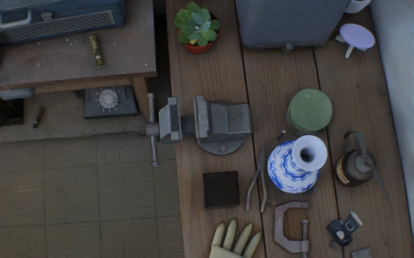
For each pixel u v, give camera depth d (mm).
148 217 1852
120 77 1109
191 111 1175
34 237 1813
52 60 1090
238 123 1085
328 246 1103
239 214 1116
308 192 1135
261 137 1165
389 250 1105
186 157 1146
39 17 995
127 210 1856
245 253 1079
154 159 1089
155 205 1866
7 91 1144
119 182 1883
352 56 1231
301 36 1141
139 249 1819
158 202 1869
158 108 1967
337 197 1134
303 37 1147
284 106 1187
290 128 1166
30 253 1796
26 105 1742
